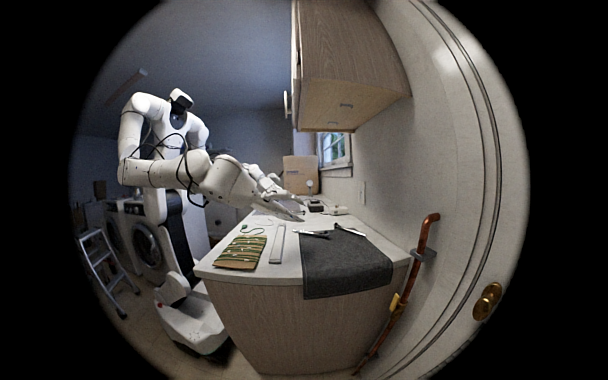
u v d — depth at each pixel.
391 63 0.275
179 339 0.334
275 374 0.370
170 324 0.355
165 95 1.289
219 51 0.902
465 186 0.163
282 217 0.429
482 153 0.116
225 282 0.302
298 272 0.326
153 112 0.356
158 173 0.258
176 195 0.558
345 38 0.263
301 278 0.307
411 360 0.132
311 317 0.322
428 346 0.119
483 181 0.120
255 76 1.451
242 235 0.509
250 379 0.304
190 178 0.255
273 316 0.317
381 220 0.514
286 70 1.391
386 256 0.345
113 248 0.801
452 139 0.195
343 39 0.264
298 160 1.634
